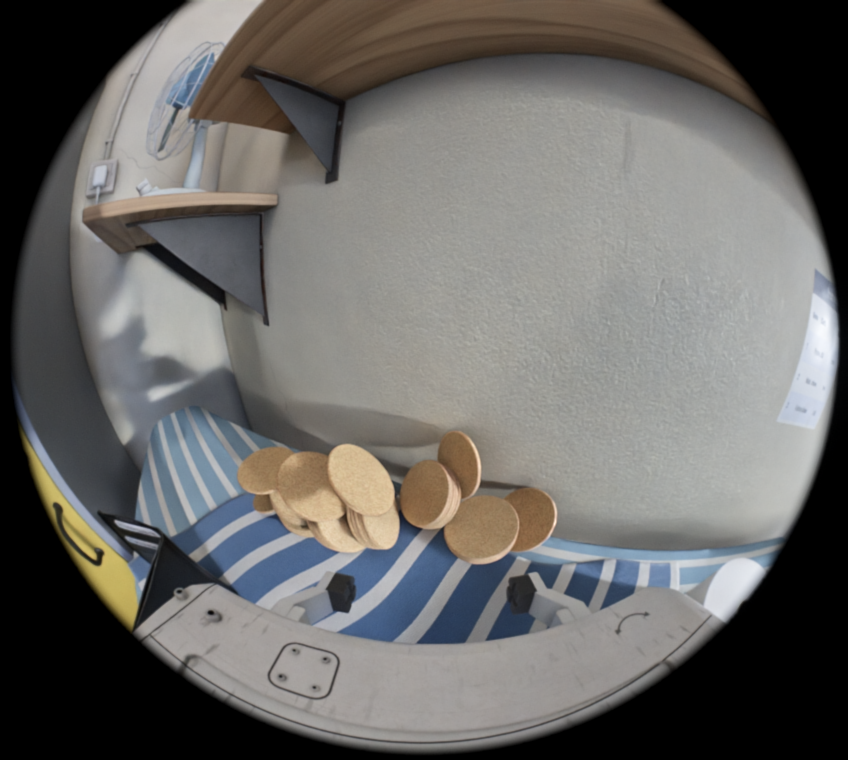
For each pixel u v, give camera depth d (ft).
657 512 0.482
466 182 0.576
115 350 0.905
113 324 0.871
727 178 0.186
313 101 0.561
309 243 0.934
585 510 0.640
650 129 0.275
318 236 0.896
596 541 0.636
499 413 0.722
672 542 0.435
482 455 0.796
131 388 1.056
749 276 0.227
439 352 0.768
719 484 0.326
